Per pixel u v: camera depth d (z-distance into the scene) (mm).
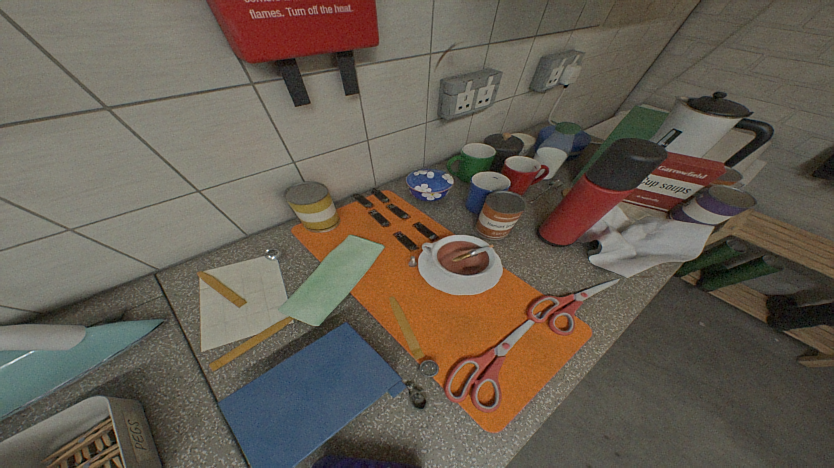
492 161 638
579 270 517
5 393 312
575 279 502
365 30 347
